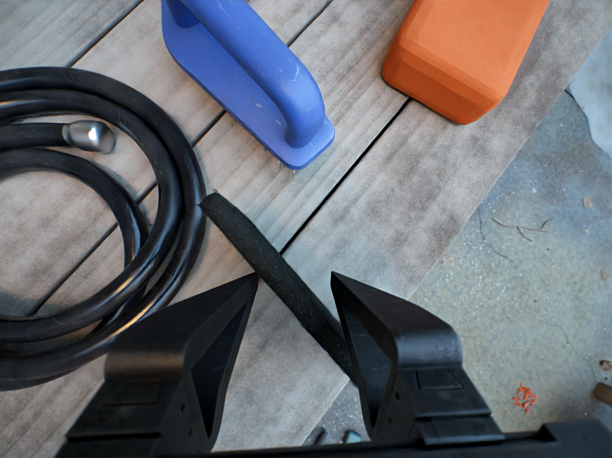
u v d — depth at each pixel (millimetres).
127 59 208
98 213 197
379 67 230
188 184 189
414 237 223
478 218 1143
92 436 52
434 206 227
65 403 186
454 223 228
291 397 203
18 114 185
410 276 220
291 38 225
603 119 1245
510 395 1103
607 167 1232
